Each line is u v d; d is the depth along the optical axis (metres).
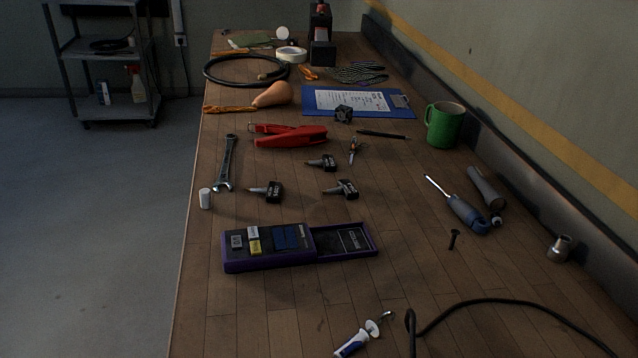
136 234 2.057
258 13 3.231
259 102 1.173
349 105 1.239
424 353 0.565
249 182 0.879
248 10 3.207
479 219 0.780
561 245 0.715
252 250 0.661
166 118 3.127
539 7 0.829
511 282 0.684
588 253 0.706
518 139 0.910
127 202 2.262
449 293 0.657
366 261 0.705
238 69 1.448
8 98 3.248
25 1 2.931
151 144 2.794
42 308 1.667
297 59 1.532
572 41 0.750
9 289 1.734
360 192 0.873
